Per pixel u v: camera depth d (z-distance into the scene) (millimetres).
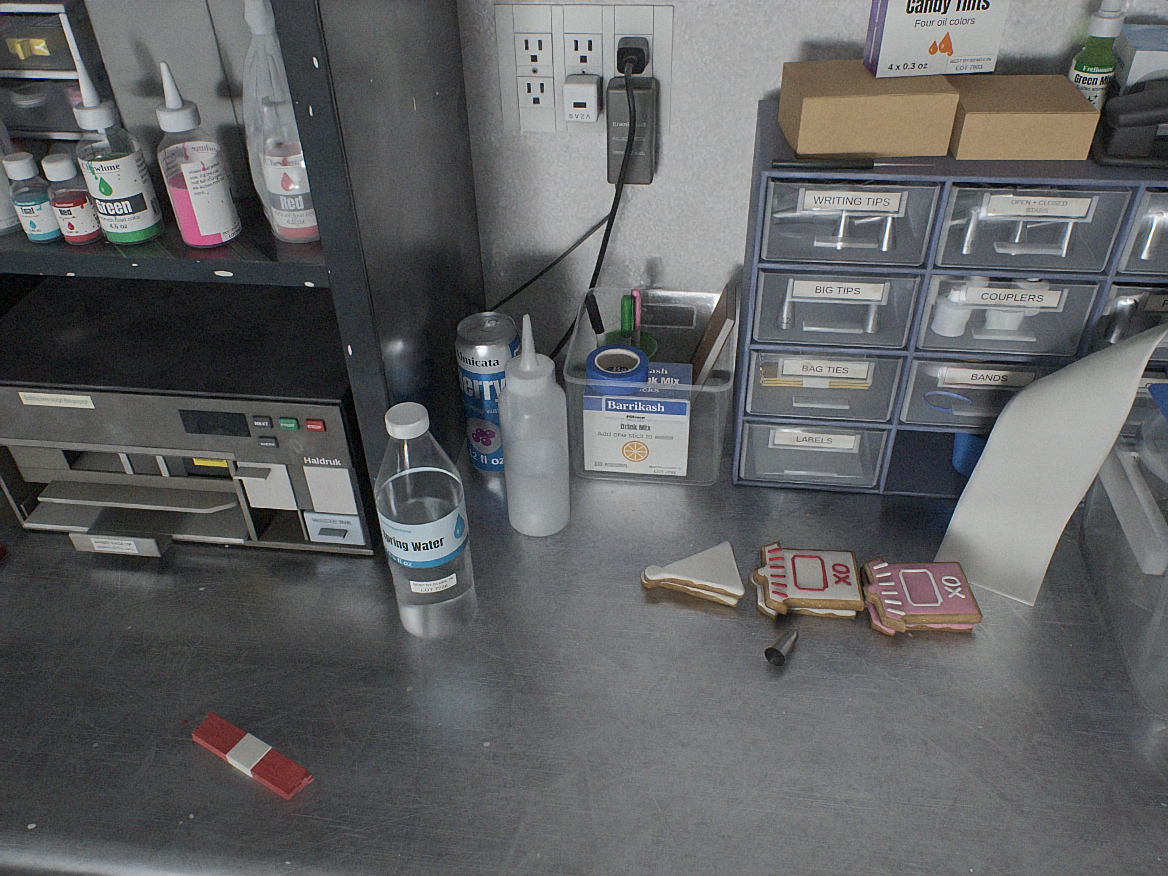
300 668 766
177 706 741
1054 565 833
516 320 1083
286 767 686
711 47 878
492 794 675
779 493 915
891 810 658
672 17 862
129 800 679
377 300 700
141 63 729
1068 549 848
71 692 754
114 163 687
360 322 693
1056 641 768
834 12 847
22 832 663
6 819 671
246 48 712
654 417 895
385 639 787
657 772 685
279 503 837
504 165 973
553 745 705
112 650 786
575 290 1050
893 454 949
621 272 1029
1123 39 758
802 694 734
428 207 813
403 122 734
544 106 925
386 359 728
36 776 696
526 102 925
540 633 788
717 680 747
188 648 786
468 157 936
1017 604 800
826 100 722
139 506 854
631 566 845
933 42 734
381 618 805
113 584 844
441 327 876
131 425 800
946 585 792
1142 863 625
